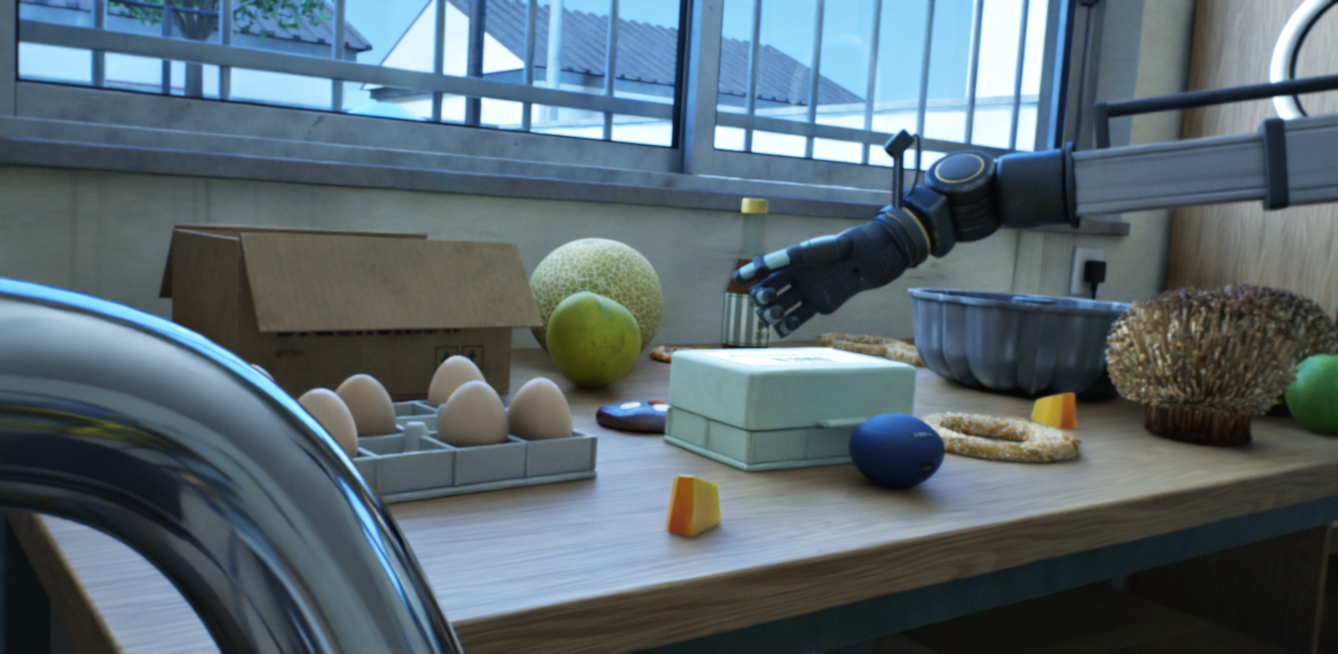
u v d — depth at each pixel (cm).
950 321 115.5
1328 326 109.3
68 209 103.0
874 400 78.8
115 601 44.6
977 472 78.0
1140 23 199.6
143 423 15.1
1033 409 100.7
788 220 155.5
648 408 85.9
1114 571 80.1
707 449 77.9
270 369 85.3
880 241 108.0
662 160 155.8
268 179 111.4
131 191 106.0
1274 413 111.6
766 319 106.3
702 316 148.5
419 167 130.6
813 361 79.5
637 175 148.8
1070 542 69.2
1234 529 89.9
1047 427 88.8
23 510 15.3
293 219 115.3
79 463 14.8
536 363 118.9
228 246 84.4
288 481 16.2
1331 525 190.0
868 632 65.2
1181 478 80.0
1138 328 96.8
